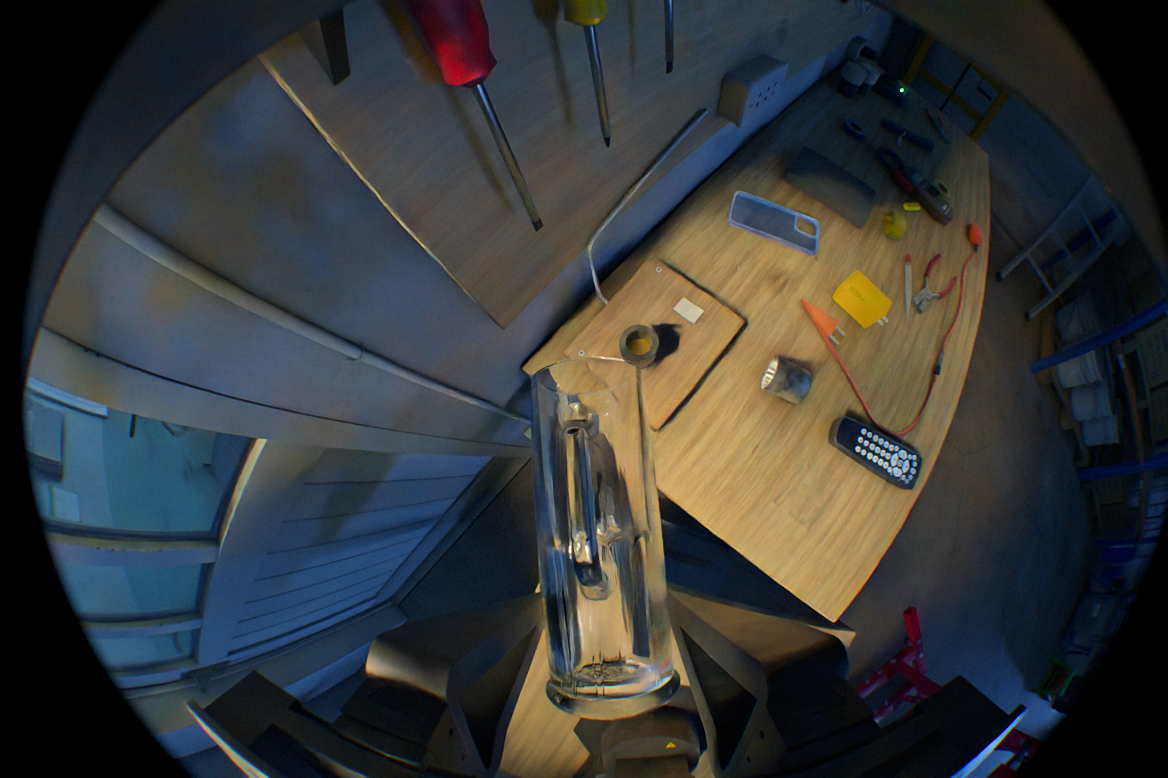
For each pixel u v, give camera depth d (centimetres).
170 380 8.9
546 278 33.8
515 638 8.0
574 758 32.2
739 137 50.6
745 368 44.5
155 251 5.4
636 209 42.5
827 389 42.8
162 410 8.7
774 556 38.4
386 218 17.1
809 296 46.1
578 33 14.7
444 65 9.4
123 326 5.1
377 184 13.6
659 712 31.8
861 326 44.4
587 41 12.8
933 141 54.0
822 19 31.9
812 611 43.9
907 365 42.3
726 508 40.5
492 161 18.5
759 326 45.7
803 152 49.6
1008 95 48.8
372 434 28.9
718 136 44.4
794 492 40.1
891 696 73.5
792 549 38.3
